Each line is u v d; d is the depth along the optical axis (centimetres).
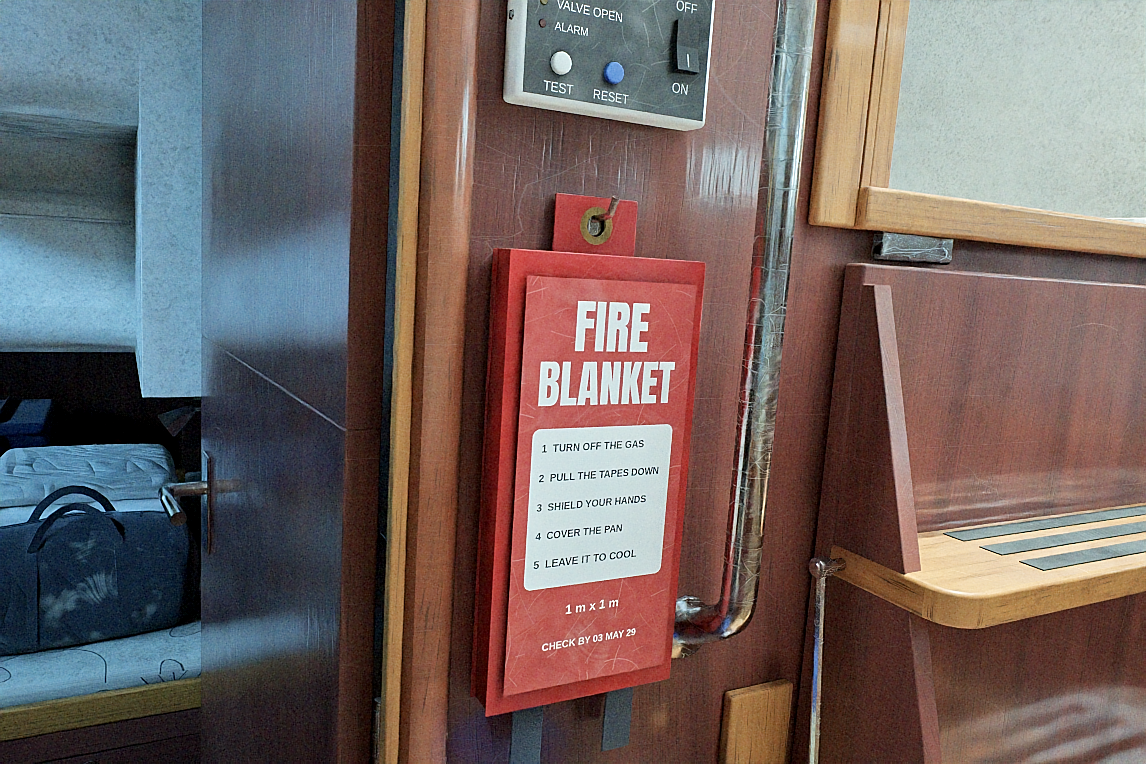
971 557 64.5
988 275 69.5
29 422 277.4
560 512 52.6
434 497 50.8
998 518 75.2
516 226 52.0
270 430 70.3
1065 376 76.5
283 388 66.6
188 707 164.6
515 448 50.9
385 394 71.4
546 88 49.2
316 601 59.5
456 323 49.8
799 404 65.2
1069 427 78.0
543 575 52.8
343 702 55.8
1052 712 74.5
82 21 106.5
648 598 56.9
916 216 65.1
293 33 61.3
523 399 50.2
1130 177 130.2
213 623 96.4
